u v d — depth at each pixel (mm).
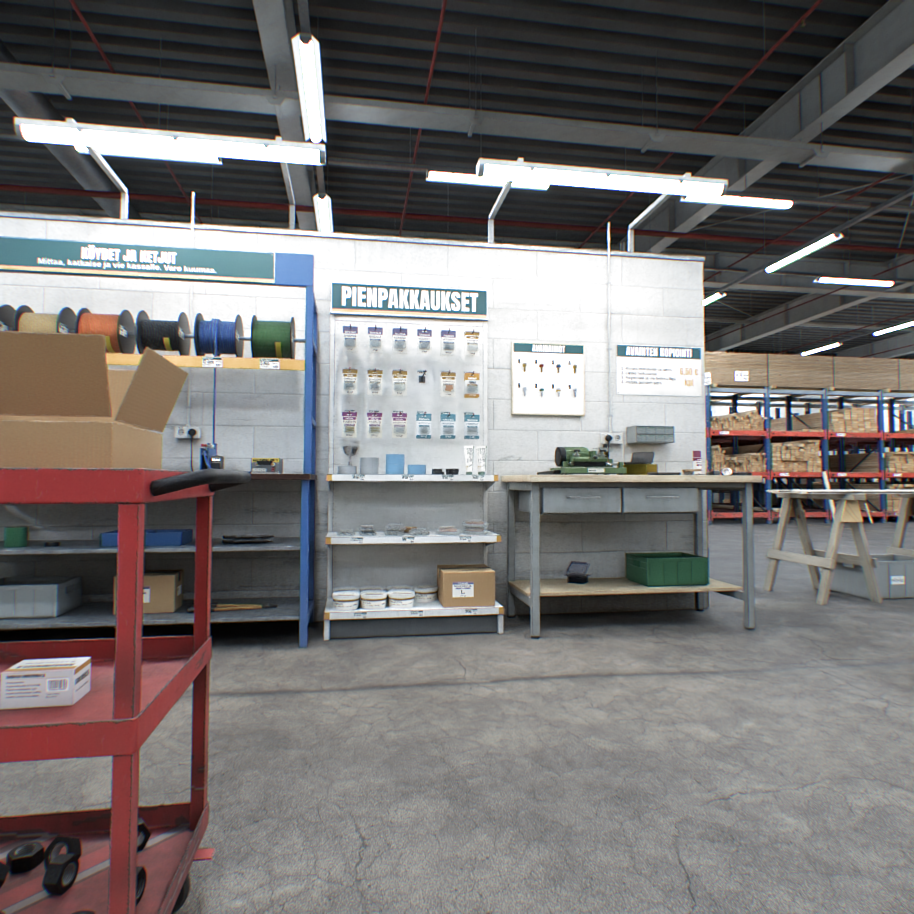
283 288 3855
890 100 7805
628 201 10745
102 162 3425
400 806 1643
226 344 3473
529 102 7907
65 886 1091
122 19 6545
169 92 6159
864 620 3865
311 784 1761
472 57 7142
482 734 2112
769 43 6795
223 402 3768
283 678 2706
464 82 7471
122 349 3380
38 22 6507
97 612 3299
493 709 2343
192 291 3767
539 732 2130
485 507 3952
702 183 3580
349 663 2930
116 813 856
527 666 2889
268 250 3850
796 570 6044
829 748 2007
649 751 1981
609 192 10369
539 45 6948
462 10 6328
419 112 6484
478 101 7844
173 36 6708
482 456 3691
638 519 4165
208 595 1308
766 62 7103
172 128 8460
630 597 4132
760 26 6542
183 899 1226
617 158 9220
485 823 1562
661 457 4210
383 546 3837
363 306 3860
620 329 4203
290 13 6342
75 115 8197
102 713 1000
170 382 1159
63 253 3254
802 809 1633
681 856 1427
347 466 3555
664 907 1256
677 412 4244
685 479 3527
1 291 3597
